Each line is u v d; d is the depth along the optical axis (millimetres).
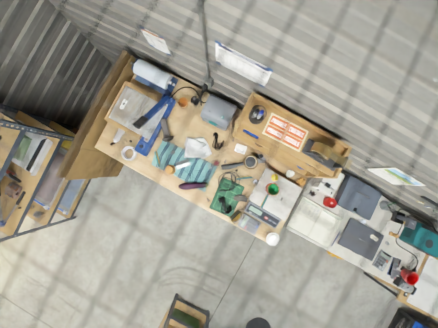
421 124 837
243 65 1156
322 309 2661
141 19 1227
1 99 1688
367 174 1746
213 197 1813
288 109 1424
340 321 2655
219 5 825
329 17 646
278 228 1803
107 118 1745
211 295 2671
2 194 1817
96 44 2226
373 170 1559
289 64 968
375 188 2015
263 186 1754
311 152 1291
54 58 1958
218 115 1682
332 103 1057
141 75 1718
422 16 500
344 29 656
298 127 1355
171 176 1819
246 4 742
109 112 1747
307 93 1118
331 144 1353
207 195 1813
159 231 2697
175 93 1840
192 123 1832
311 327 2654
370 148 1286
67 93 2342
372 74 739
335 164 1305
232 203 1808
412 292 1876
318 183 1867
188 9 931
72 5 1512
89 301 2671
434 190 1334
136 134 1755
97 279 2680
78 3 1454
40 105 2068
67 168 1742
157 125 1769
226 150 1824
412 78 664
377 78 744
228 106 1676
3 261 2688
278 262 2682
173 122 1833
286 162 1802
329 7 591
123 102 1713
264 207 1748
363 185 1882
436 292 2065
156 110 1609
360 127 1124
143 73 1698
